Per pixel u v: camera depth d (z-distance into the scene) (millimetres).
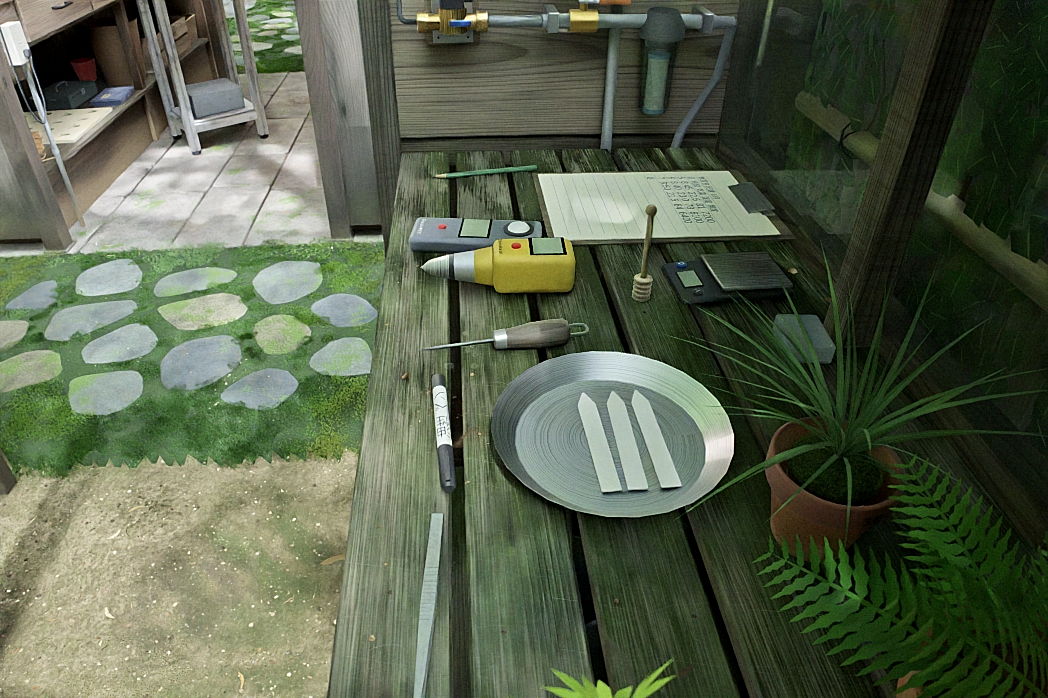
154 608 1315
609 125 1122
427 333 713
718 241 882
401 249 856
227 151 3234
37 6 2316
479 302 761
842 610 330
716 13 1065
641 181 1024
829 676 423
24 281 2276
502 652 435
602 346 699
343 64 2163
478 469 562
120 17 3006
